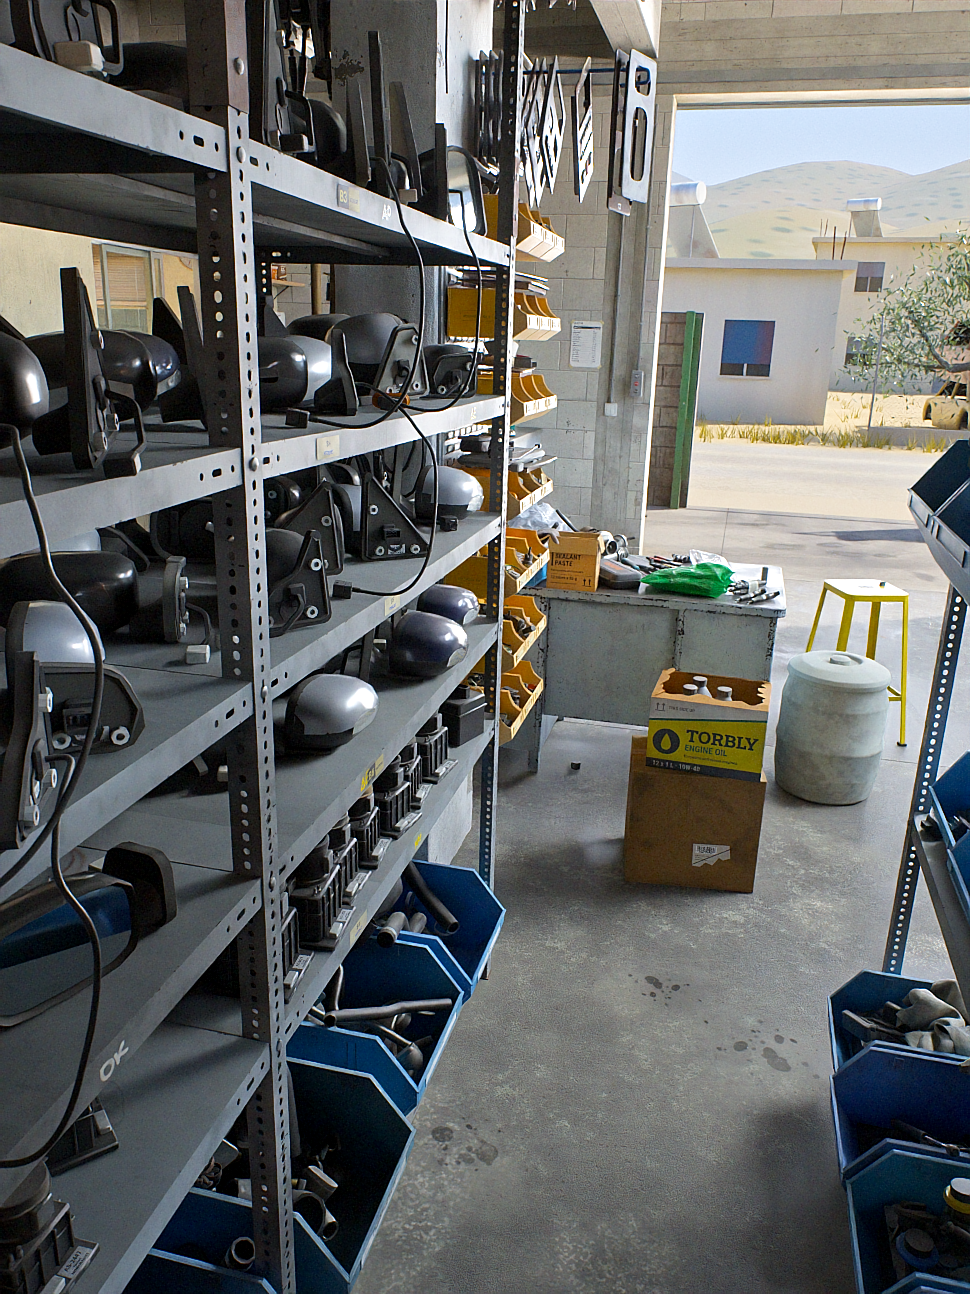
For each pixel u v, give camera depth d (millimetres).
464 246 1726
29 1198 899
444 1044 1999
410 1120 1976
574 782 3737
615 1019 2436
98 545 1497
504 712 2877
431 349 2044
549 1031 2386
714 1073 2266
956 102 6253
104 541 1576
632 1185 1957
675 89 6189
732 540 8499
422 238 1510
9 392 870
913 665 5267
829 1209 1917
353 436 1323
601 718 3687
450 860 3136
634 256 6527
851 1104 1963
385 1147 1763
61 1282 918
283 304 7196
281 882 1243
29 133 986
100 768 884
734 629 3431
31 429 921
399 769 1812
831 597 6655
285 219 1637
